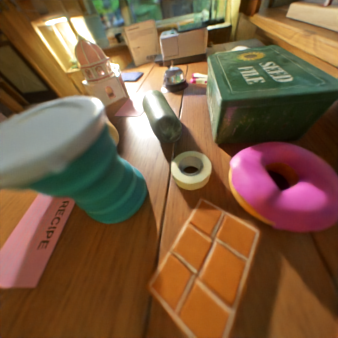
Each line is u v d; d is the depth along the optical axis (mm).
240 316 95
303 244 115
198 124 245
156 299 102
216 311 93
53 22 1581
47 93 2402
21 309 116
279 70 169
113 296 113
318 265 106
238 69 191
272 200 107
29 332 107
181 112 280
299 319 91
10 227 169
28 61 1984
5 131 85
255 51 228
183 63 483
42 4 1335
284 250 115
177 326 97
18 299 121
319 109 143
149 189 173
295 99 135
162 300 101
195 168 183
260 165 129
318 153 169
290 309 94
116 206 130
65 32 1645
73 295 117
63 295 118
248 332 91
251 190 116
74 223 159
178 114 277
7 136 80
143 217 151
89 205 119
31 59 1954
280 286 102
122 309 107
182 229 130
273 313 94
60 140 67
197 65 452
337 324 87
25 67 2075
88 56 276
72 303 114
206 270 108
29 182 66
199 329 89
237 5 938
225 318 90
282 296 98
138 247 133
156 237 136
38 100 2555
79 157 74
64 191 86
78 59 280
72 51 1806
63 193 87
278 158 137
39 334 105
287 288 101
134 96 363
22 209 184
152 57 564
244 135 183
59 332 104
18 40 1776
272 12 422
